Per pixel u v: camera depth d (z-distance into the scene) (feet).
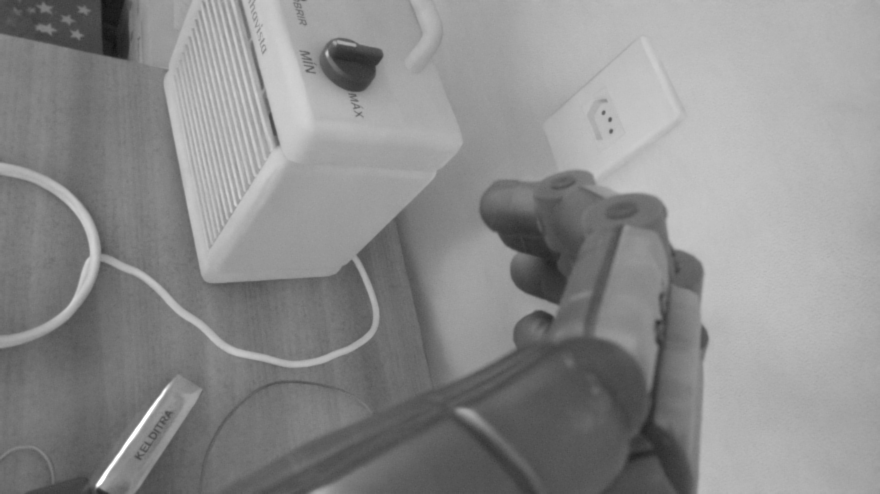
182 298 1.775
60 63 1.889
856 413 1.180
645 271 0.299
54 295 1.589
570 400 0.231
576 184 0.400
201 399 1.678
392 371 2.060
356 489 0.210
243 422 1.713
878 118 1.175
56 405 1.482
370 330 2.064
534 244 0.495
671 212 1.530
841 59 1.233
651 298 0.291
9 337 1.435
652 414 0.302
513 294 1.970
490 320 2.052
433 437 0.223
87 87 1.904
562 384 0.235
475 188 2.151
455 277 2.215
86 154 1.807
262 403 1.767
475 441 0.222
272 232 1.599
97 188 1.780
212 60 1.665
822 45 1.263
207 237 1.732
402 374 2.076
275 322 1.904
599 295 0.285
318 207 1.552
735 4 1.420
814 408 1.241
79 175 1.767
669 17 1.561
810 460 1.241
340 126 1.294
